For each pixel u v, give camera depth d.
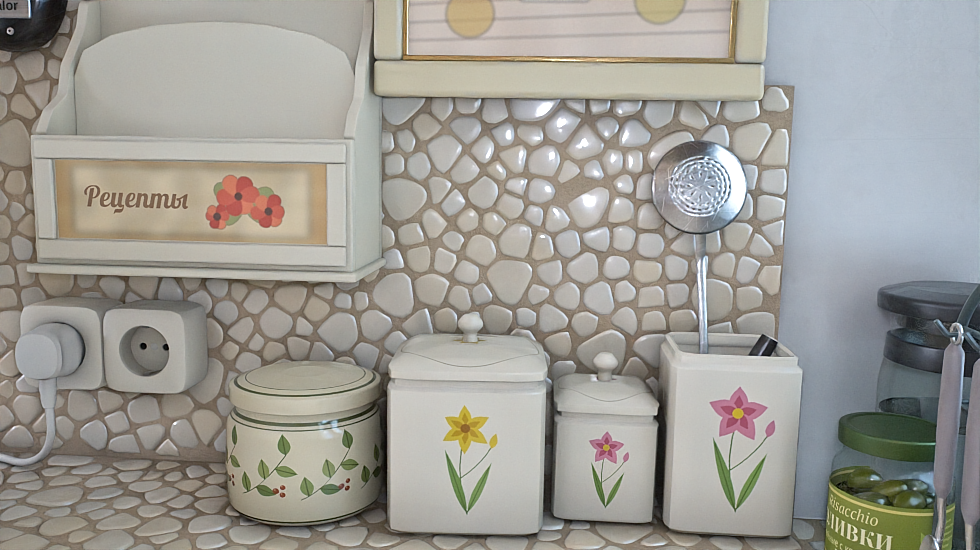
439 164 0.643
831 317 0.643
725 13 0.573
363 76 0.586
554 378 0.657
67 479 0.646
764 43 0.566
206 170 0.565
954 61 0.612
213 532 0.561
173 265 0.577
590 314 0.648
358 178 0.574
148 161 0.568
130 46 0.603
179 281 0.676
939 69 0.613
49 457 0.695
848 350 0.645
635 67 0.575
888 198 0.628
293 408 0.553
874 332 0.642
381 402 0.672
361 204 0.585
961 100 0.615
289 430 0.556
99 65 0.607
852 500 0.512
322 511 0.564
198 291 0.675
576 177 0.637
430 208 0.650
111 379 0.647
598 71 0.578
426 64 0.588
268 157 0.556
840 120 0.624
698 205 0.615
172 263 0.576
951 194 0.624
